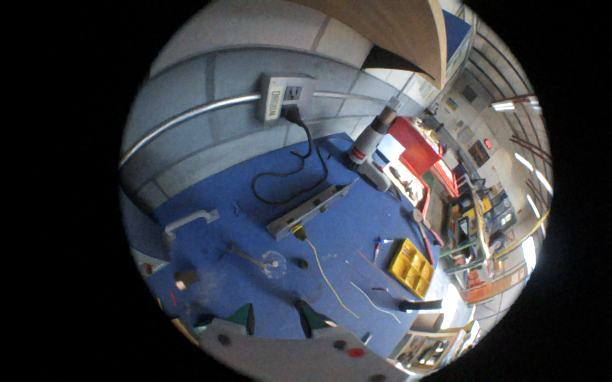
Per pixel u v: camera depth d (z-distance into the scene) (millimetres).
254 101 215
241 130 246
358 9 70
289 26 117
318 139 485
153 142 65
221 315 88
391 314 210
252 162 320
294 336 125
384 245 338
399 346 532
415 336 502
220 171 274
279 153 376
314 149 445
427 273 323
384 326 183
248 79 166
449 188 869
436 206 2419
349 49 236
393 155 746
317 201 271
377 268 287
